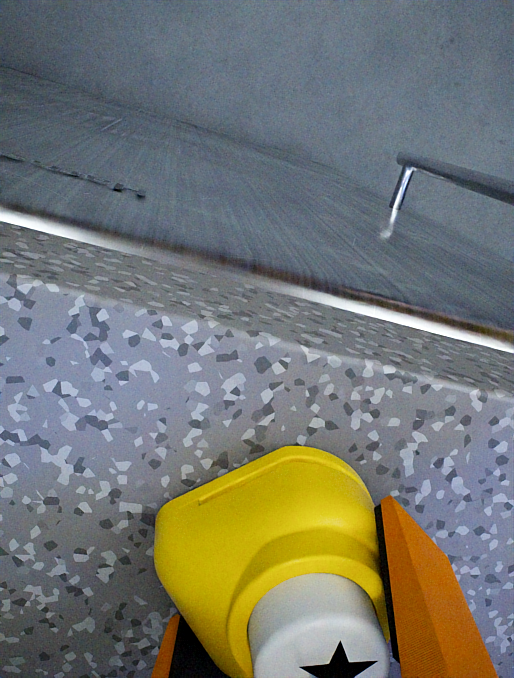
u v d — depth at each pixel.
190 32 0.948
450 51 0.996
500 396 0.145
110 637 0.153
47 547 0.143
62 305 0.127
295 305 0.164
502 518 0.155
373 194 0.647
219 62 0.965
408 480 0.148
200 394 0.136
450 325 0.212
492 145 1.048
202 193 0.303
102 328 0.129
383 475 0.147
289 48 0.969
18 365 0.130
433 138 1.034
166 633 0.143
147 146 0.435
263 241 0.234
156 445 0.139
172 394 0.135
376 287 0.216
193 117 0.985
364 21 0.969
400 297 0.214
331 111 1.004
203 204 0.273
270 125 1.000
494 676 0.109
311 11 0.957
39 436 0.135
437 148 1.040
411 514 0.151
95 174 0.264
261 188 0.398
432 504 0.151
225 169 0.444
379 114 1.013
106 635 0.152
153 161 0.365
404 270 0.265
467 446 0.147
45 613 0.149
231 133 0.998
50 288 0.126
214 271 0.196
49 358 0.130
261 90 0.983
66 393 0.133
